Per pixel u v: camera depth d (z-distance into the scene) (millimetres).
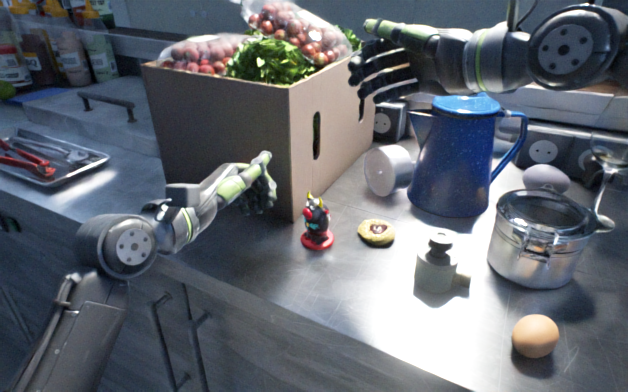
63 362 380
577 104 830
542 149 852
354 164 910
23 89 1377
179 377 866
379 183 786
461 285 560
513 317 530
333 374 593
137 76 1349
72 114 1036
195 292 680
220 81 642
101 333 406
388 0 1815
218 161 727
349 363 563
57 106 1088
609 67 333
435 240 539
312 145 703
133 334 883
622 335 508
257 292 567
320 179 770
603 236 679
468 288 559
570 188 815
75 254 431
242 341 676
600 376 460
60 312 385
